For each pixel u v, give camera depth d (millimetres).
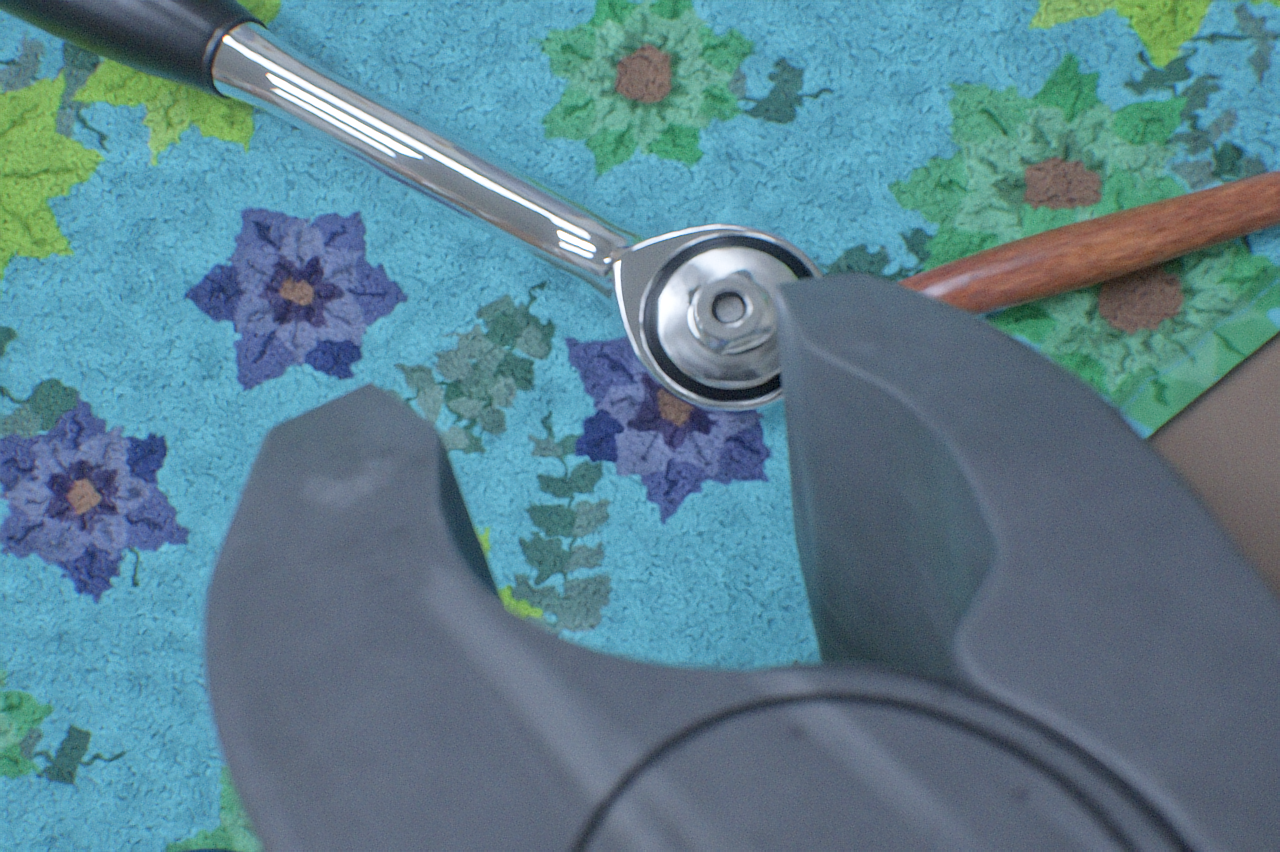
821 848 68
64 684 249
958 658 79
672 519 231
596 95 234
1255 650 75
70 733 249
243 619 94
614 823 71
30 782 250
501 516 236
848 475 126
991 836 67
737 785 72
